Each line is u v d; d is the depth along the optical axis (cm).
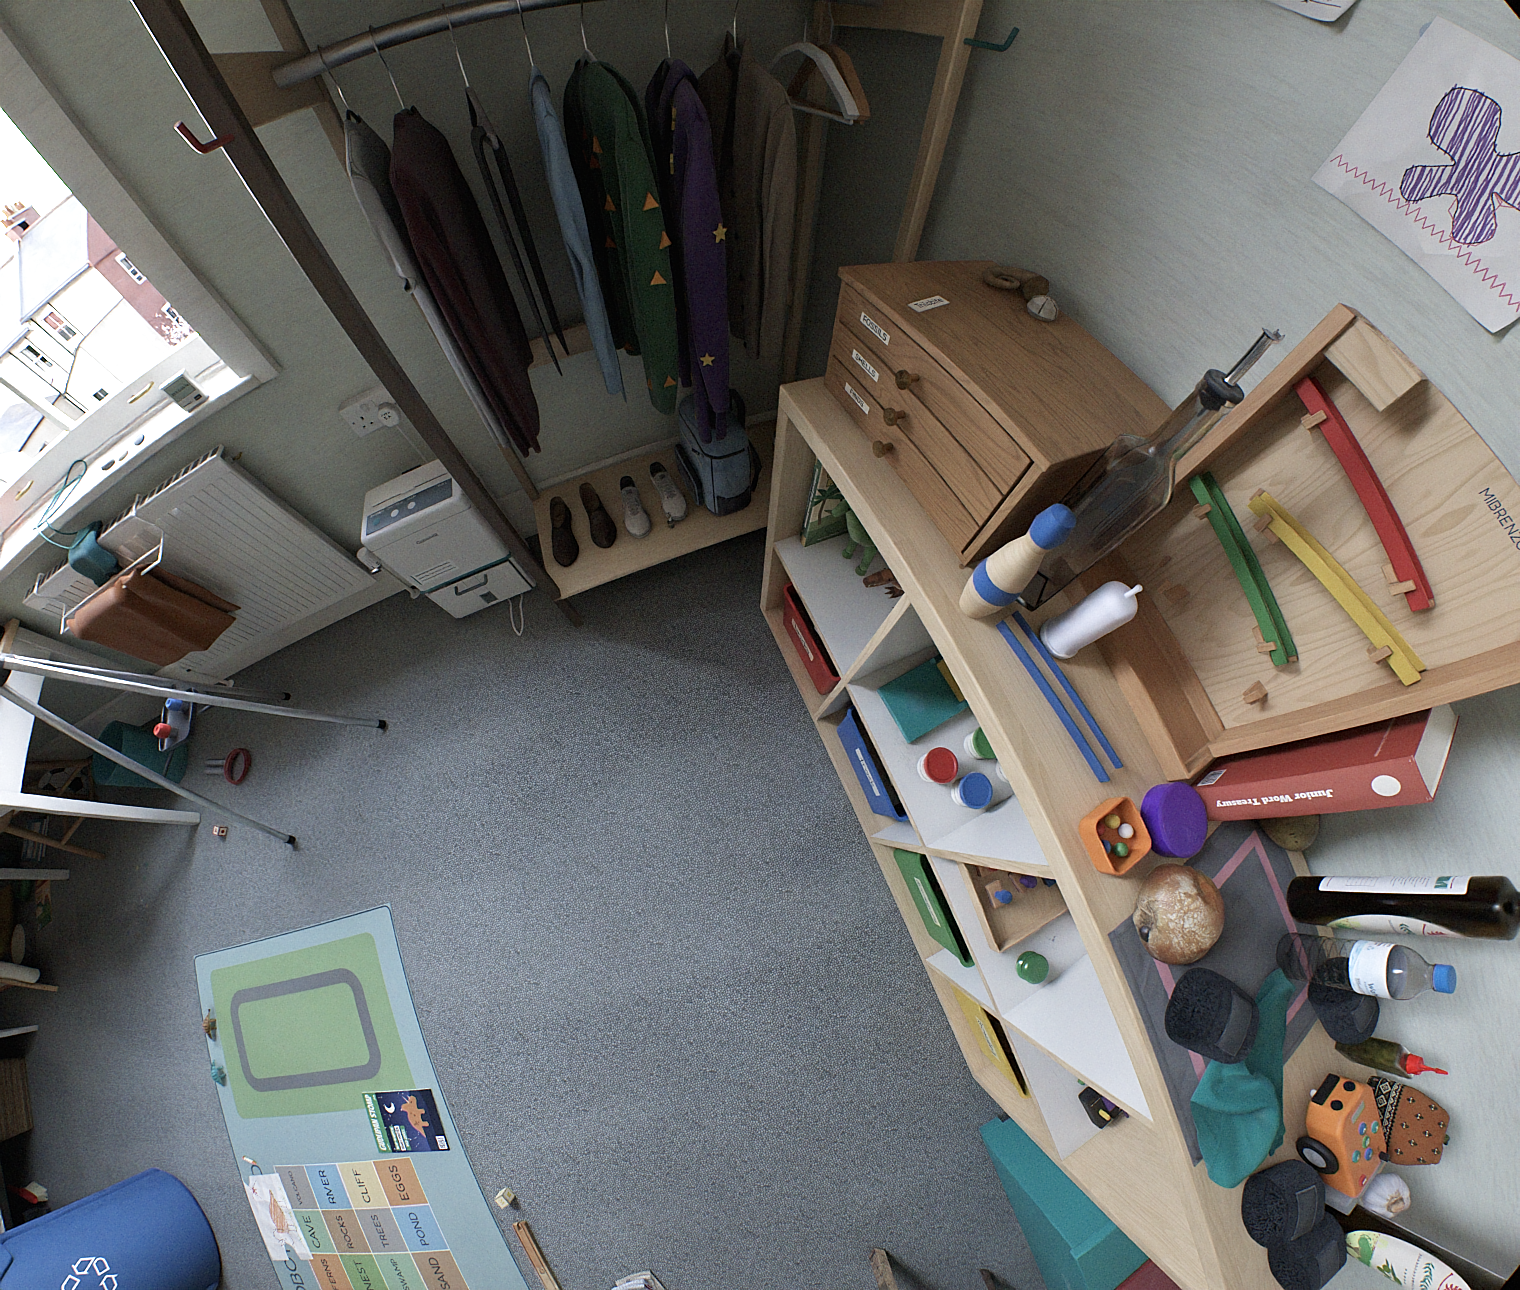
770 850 105.1
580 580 112.5
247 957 83.1
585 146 47.2
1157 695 41.1
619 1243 63.0
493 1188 66.8
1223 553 33.2
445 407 90.4
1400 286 13.8
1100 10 19.8
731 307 76.9
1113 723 40.5
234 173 32.4
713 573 135.7
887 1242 63.2
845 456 54.1
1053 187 37.6
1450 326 11.7
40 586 49.6
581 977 91.6
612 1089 80.6
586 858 103.3
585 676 122.3
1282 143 15.8
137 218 26.9
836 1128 77.2
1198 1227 18.7
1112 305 39.6
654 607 131.0
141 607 64.7
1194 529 35.7
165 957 78.0
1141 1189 33.5
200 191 31.1
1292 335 23.6
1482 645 12.8
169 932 81.6
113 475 50.9
